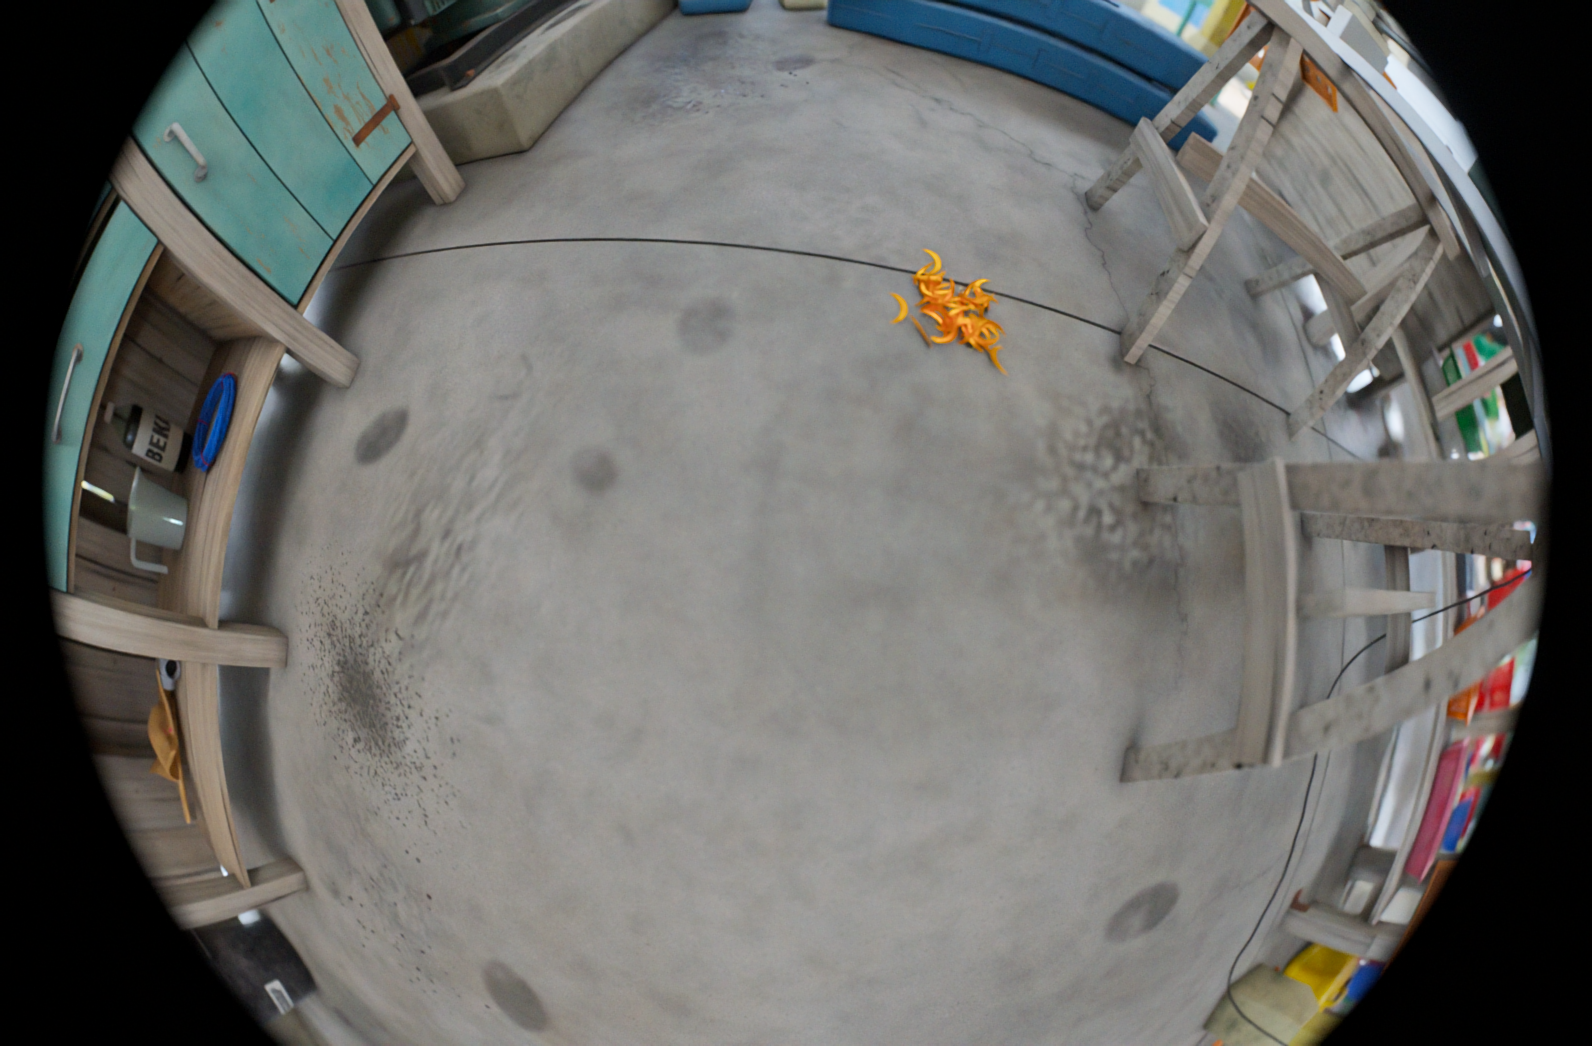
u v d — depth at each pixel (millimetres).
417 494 519
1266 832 372
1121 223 704
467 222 668
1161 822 410
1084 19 618
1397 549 286
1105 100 826
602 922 375
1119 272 659
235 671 395
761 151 705
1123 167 564
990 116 786
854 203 667
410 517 509
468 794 412
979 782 443
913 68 844
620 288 610
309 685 422
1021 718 464
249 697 388
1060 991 329
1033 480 543
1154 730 452
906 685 475
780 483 535
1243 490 329
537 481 529
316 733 400
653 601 495
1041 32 724
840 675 478
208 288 206
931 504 532
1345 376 417
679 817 427
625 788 434
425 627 470
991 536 523
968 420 563
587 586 496
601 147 719
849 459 545
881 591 504
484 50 559
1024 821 426
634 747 448
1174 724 452
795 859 416
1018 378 583
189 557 278
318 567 478
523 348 582
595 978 342
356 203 440
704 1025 326
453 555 498
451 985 288
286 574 469
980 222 668
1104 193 648
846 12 854
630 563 505
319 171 328
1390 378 549
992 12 723
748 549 513
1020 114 804
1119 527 529
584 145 724
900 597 502
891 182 687
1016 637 490
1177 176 404
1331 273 369
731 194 668
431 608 478
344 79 267
